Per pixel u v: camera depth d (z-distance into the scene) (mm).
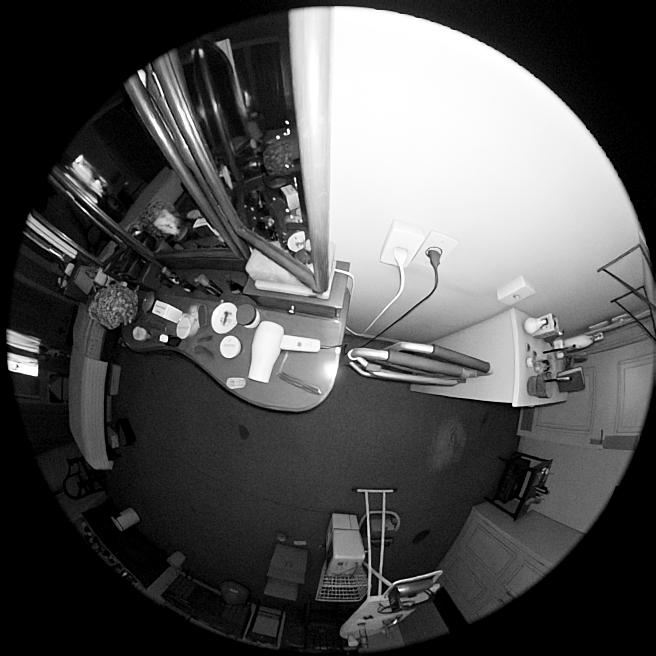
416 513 908
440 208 242
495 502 773
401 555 733
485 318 591
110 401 975
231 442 1066
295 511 926
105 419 748
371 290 623
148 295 487
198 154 123
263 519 878
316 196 109
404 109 95
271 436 1101
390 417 1156
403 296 612
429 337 1019
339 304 432
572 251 128
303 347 469
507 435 1065
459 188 186
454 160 143
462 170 153
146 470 850
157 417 1050
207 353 492
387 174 210
